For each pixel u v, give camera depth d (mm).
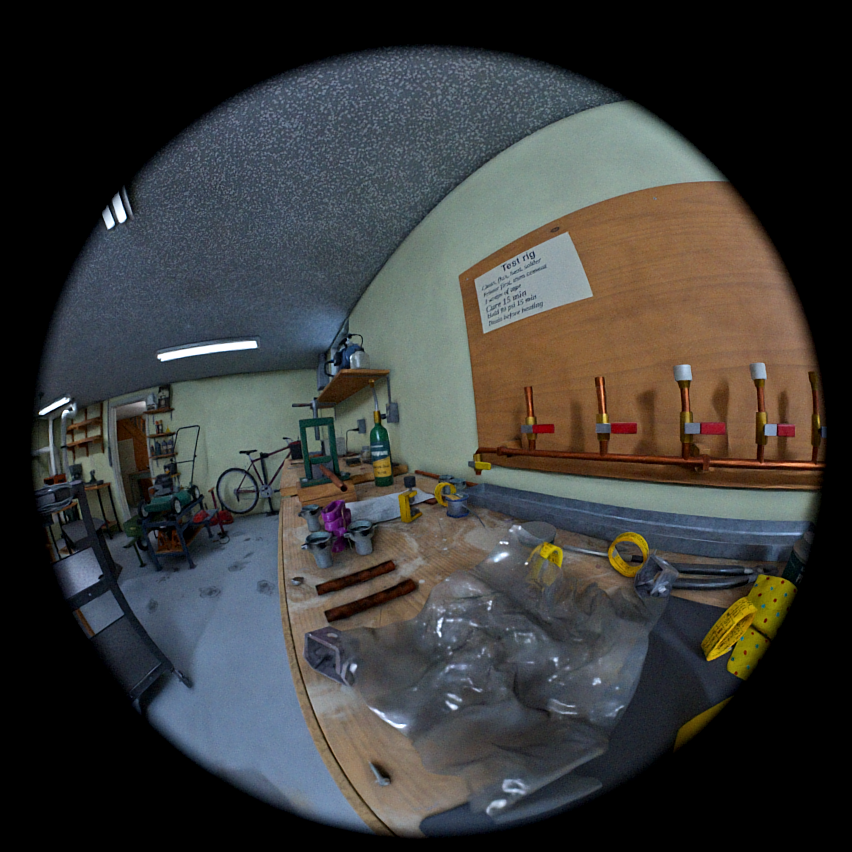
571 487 483
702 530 180
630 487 358
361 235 837
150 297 458
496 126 206
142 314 511
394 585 281
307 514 444
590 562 254
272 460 2879
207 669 337
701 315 157
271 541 1943
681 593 113
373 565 334
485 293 584
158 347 967
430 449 965
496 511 508
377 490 786
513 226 454
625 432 274
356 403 1737
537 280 441
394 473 1096
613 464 376
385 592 246
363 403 1597
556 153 211
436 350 848
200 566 1200
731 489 150
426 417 961
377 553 372
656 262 194
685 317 190
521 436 572
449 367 801
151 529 1051
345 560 347
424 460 1015
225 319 1183
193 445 2119
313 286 1209
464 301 660
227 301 988
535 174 309
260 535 2050
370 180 485
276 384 2876
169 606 579
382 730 72
